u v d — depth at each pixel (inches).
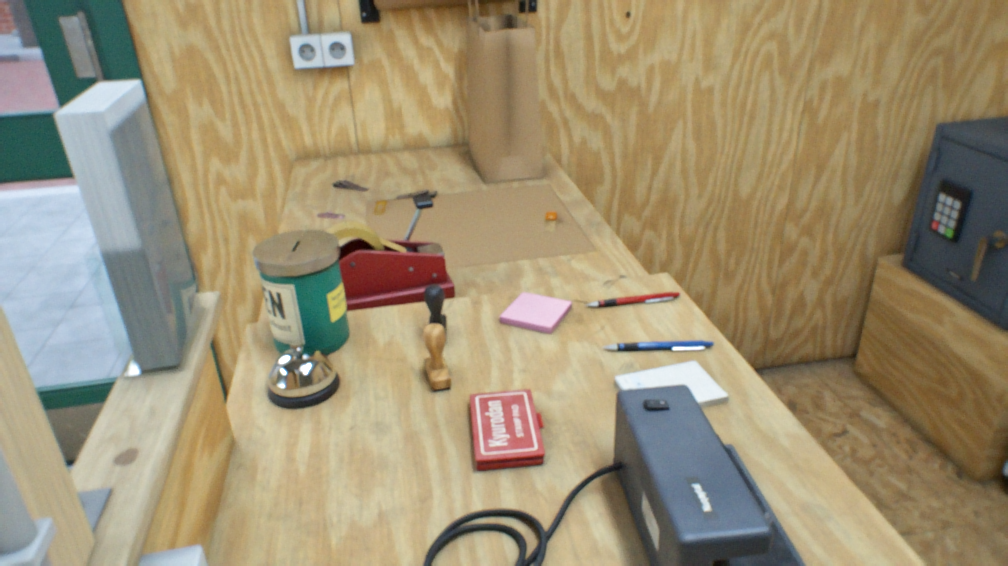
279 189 73.26
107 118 20.17
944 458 79.62
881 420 85.54
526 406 31.61
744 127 79.43
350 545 25.99
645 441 24.67
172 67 66.52
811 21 75.45
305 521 27.10
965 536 70.17
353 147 72.70
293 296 35.05
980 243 70.20
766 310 91.22
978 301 73.95
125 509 18.29
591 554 25.21
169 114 68.26
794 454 29.30
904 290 82.93
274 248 35.80
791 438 30.15
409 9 67.89
